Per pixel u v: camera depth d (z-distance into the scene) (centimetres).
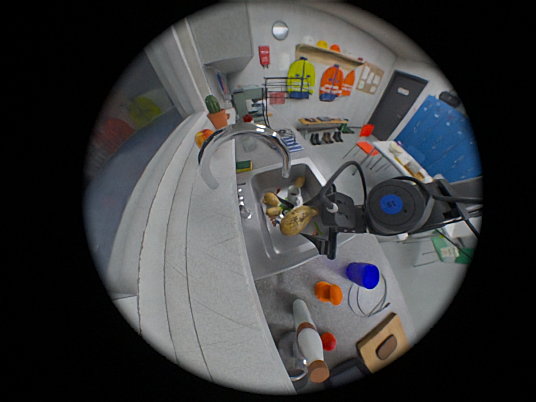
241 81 126.5
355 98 202.8
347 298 25.0
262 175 56.9
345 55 100.0
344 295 25.7
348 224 11.3
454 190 5.7
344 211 11.6
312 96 184.8
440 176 81.4
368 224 12.9
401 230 6.5
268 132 14.6
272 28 67.1
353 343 15.5
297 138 74.4
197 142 22.6
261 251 34.5
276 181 65.8
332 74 138.8
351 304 23.6
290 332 19.5
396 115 184.3
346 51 95.7
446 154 87.9
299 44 87.5
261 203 63.4
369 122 269.6
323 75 141.9
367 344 13.5
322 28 71.0
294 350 12.9
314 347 9.1
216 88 51.7
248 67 110.7
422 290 62.8
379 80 155.2
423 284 66.8
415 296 61.8
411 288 69.4
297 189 61.2
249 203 44.7
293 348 13.6
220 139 12.5
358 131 289.5
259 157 61.7
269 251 38.6
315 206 62.3
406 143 163.8
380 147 107.9
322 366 5.6
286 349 13.5
